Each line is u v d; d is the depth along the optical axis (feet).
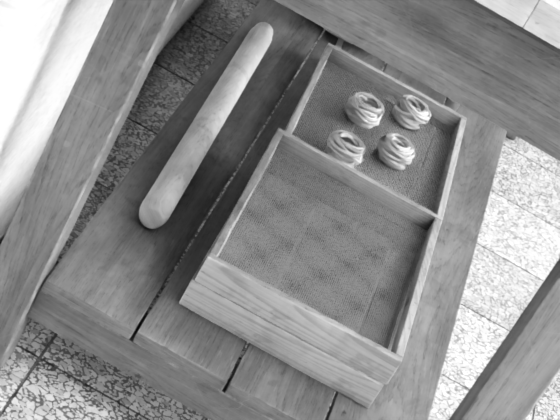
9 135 6.739
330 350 7.207
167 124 8.544
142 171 8.046
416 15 6.025
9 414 7.007
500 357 6.605
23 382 7.241
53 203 6.713
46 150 6.613
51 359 7.449
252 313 7.206
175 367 7.001
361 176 8.410
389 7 6.036
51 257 6.834
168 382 7.043
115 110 6.462
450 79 6.103
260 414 7.005
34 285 6.910
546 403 9.128
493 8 5.752
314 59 10.051
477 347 9.282
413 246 8.260
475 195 9.542
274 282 7.676
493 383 6.598
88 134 6.536
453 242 8.939
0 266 6.909
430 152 9.606
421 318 8.128
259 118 9.075
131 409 7.427
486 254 10.257
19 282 6.921
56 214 6.732
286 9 10.484
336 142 8.874
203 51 10.751
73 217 6.797
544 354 6.487
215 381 6.984
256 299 7.174
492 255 10.284
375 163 9.159
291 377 7.208
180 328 7.125
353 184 8.438
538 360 6.504
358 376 7.216
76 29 6.931
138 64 6.352
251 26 10.023
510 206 10.980
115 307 7.030
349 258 7.870
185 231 7.782
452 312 8.317
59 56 6.884
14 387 7.167
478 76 6.071
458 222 9.161
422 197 9.206
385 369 7.189
